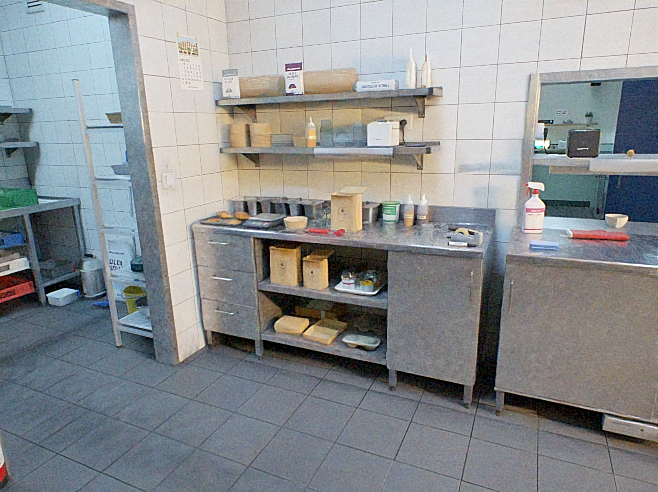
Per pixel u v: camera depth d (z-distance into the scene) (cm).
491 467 197.3
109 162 380.5
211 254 285.0
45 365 293.4
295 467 200.1
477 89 248.2
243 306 284.6
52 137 409.2
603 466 196.3
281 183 317.6
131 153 256.3
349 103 281.5
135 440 220.2
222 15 299.6
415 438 216.7
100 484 193.3
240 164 328.4
